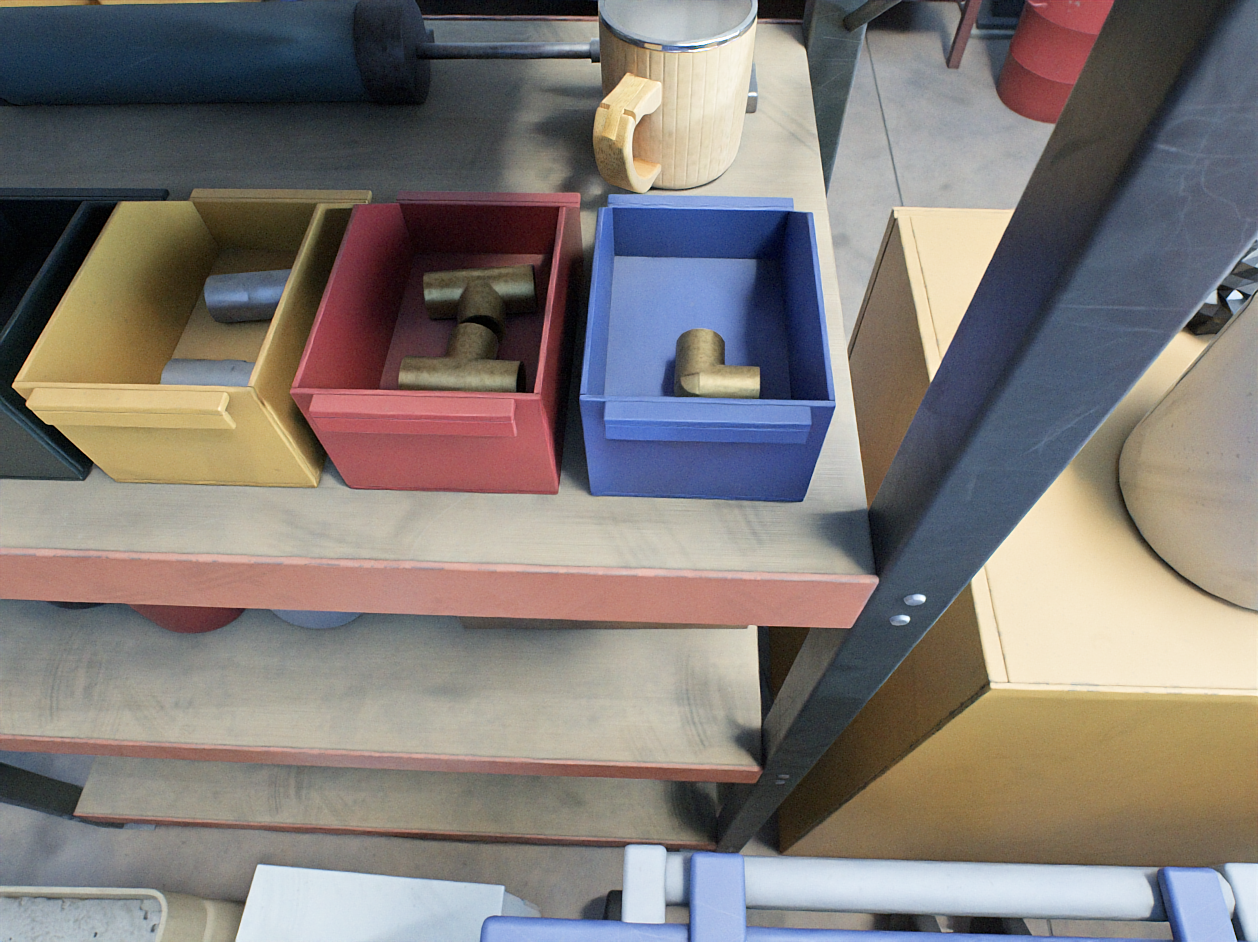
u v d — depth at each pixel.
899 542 0.317
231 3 0.494
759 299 0.429
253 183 0.491
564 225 0.362
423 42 0.525
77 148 0.513
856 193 2.084
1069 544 0.532
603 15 0.415
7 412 0.328
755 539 0.357
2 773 1.024
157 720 0.712
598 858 1.247
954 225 0.700
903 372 0.676
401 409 0.303
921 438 0.293
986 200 2.067
